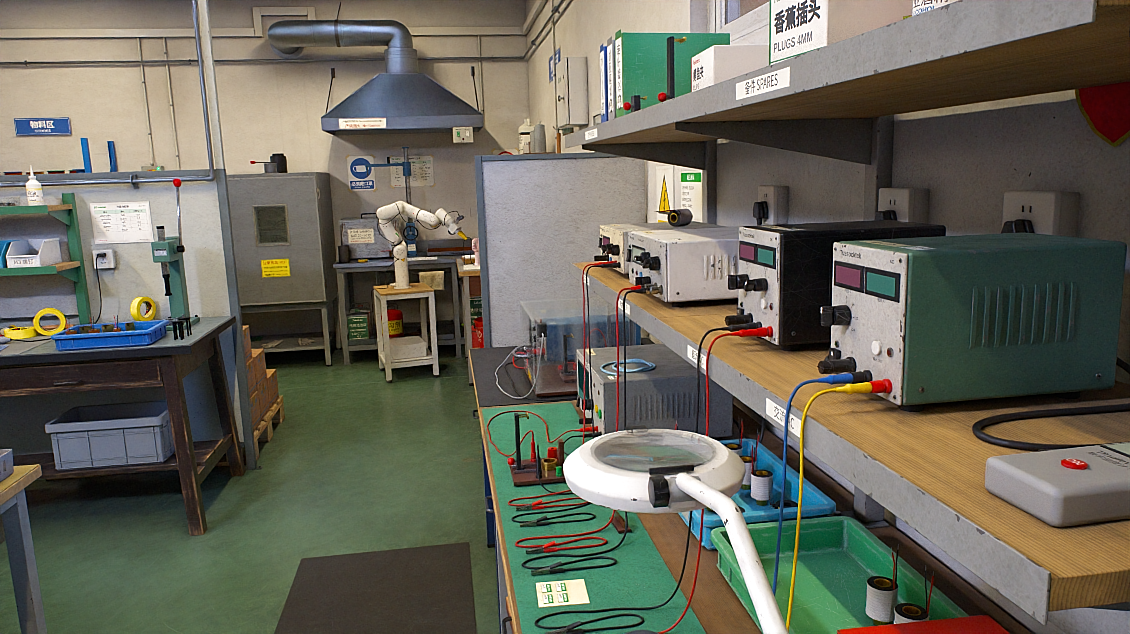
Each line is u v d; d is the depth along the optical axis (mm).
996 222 1076
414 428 4561
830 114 1195
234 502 3582
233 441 3863
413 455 4116
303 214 5866
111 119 6269
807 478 1644
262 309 6018
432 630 2509
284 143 6496
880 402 810
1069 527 523
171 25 6223
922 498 578
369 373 5898
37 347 3189
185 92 6319
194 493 3237
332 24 5990
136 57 6223
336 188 6617
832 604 1147
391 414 4848
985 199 1095
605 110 1974
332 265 6440
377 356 6459
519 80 6698
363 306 6812
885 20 800
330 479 3822
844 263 837
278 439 4445
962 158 1138
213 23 6267
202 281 3801
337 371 5993
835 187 1510
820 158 1563
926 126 1218
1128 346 878
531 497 1582
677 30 2561
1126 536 508
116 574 2949
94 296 3738
